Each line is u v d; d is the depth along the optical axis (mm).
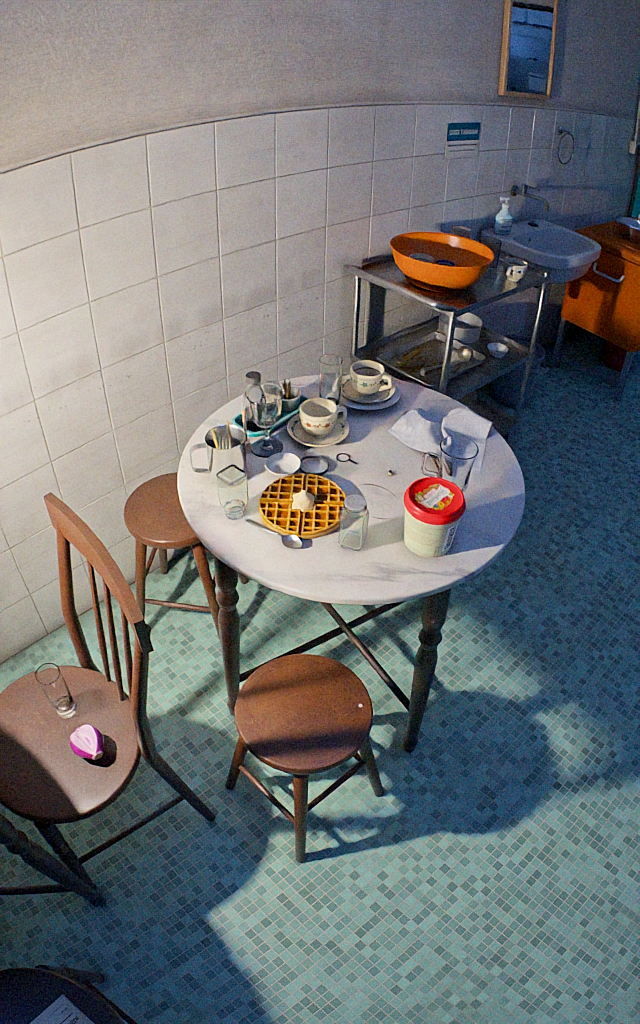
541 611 2090
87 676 1360
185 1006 1188
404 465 1421
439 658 1958
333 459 1430
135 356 1670
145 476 1937
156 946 1300
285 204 1714
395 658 1957
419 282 1923
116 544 1999
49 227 1276
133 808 1576
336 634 1819
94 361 1585
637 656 1949
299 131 1581
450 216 2241
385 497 1344
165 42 1158
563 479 2587
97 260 1420
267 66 1380
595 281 2790
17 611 1830
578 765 1679
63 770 1193
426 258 2014
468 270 1835
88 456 1739
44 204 1231
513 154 2274
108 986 1204
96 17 1002
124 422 1768
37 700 1307
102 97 1158
